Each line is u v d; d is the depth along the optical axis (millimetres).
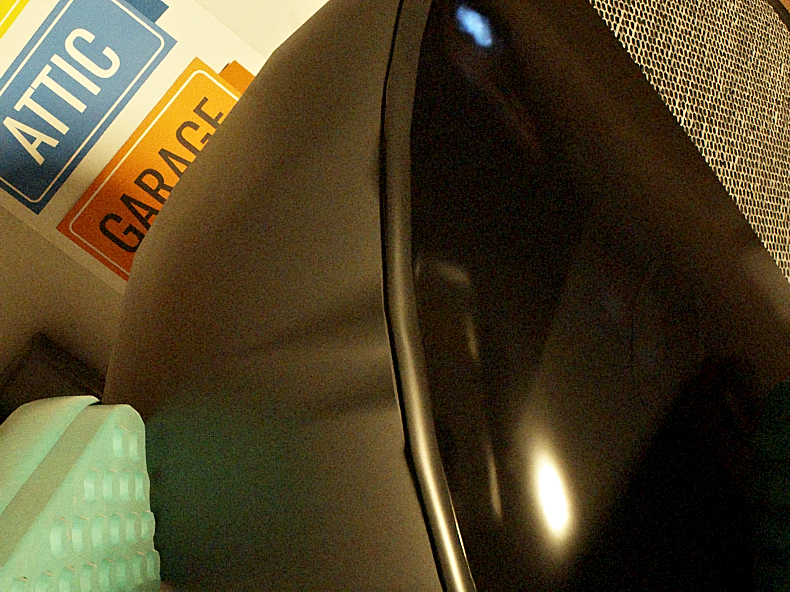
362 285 70
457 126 76
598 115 88
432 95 75
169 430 94
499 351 73
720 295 94
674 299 88
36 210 469
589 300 81
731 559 85
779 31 122
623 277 84
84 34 437
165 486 96
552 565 71
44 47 440
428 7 77
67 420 89
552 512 72
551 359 76
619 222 86
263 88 96
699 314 90
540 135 82
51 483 78
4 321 494
